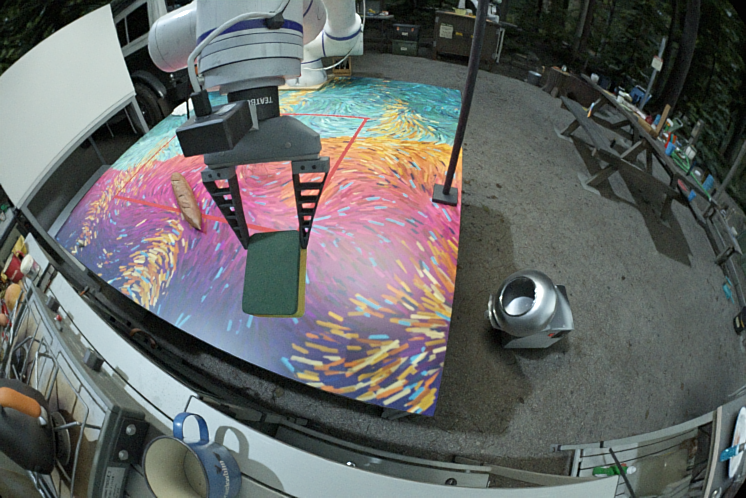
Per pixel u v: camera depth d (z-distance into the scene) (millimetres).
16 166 448
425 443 886
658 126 1217
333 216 590
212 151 152
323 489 216
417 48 3973
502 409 944
